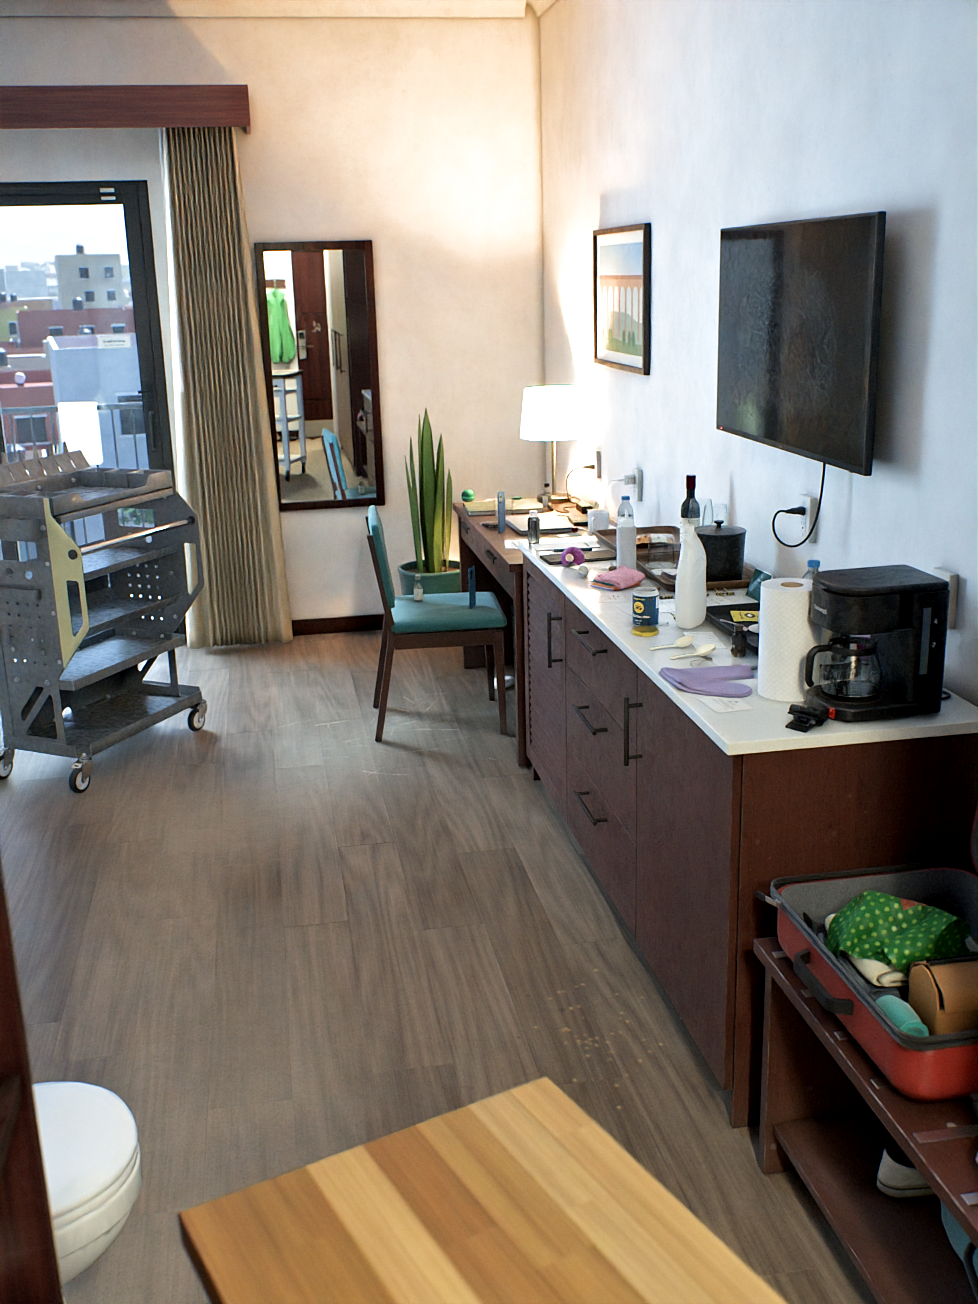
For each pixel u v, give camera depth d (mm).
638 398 4819
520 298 6240
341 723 5191
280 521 6159
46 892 3817
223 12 5676
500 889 3755
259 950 3452
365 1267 1080
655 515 4717
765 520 3682
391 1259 1088
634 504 4974
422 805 4366
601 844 3542
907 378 2820
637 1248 1092
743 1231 2398
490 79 5953
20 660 4580
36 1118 1178
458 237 6116
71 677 4666
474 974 3304
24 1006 3216
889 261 2861
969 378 2575
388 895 3738
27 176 5732
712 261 3948
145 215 5875
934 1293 2084
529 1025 3073
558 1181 1175
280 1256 1095
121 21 5633
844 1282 2271
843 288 2924
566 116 5561
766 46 3432
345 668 5919
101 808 4417
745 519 3835
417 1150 1222
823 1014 2186
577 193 5474
